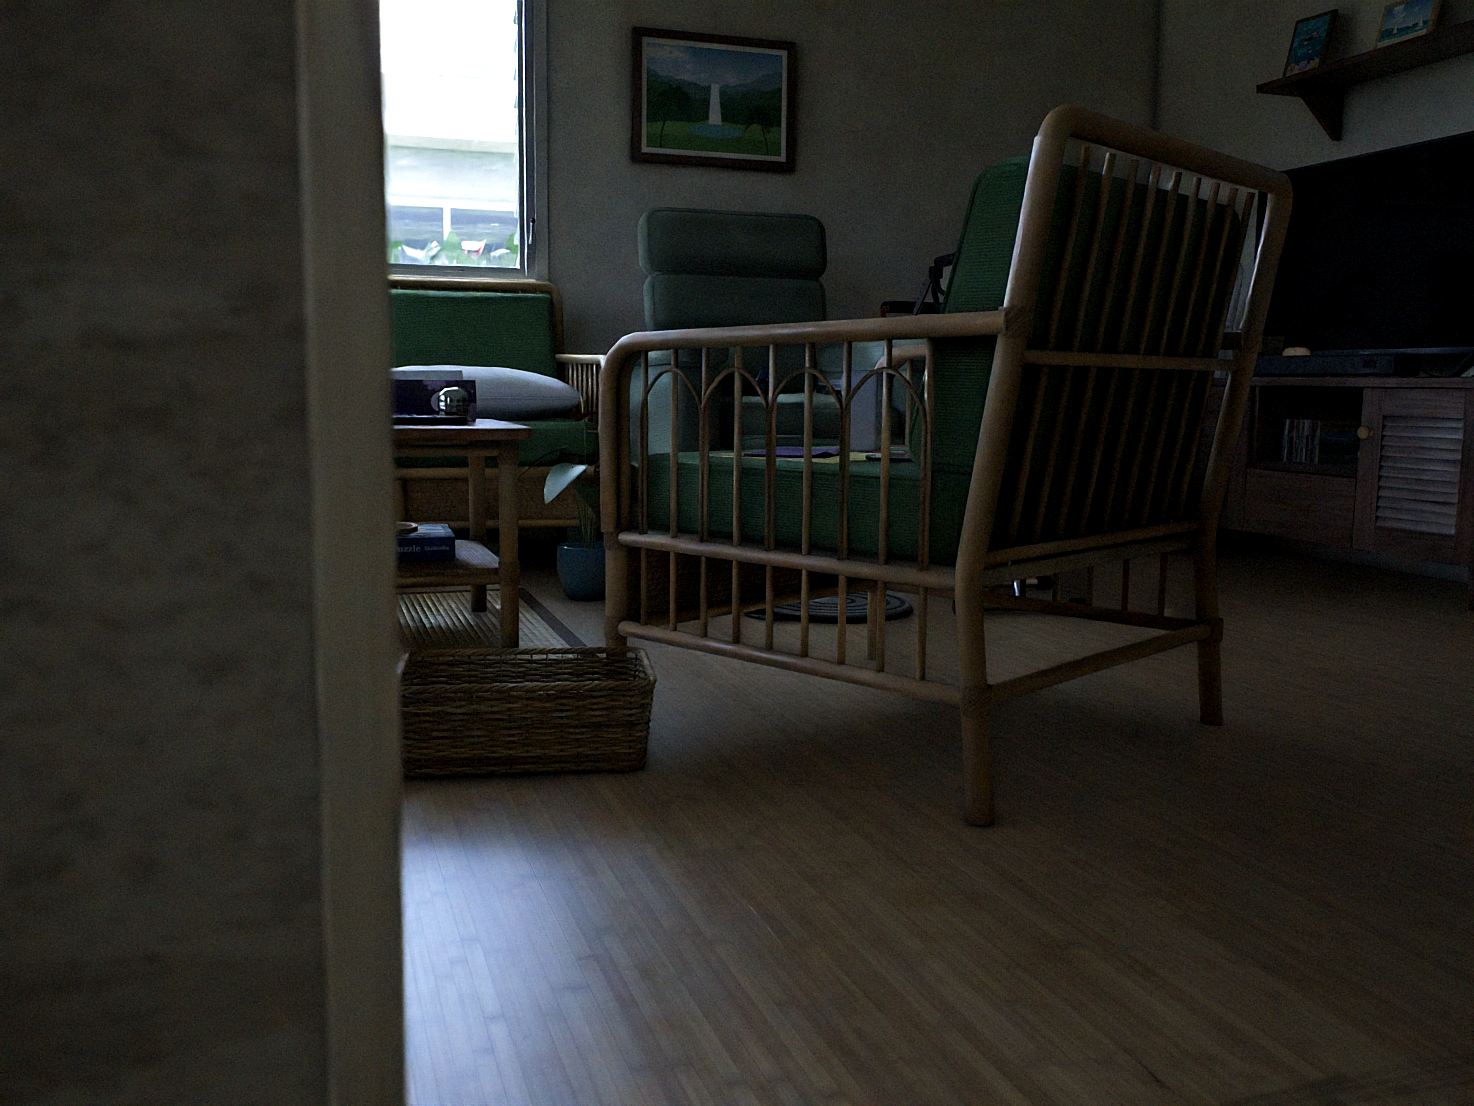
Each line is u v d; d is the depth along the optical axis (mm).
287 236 312
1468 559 3092
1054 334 1598
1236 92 4451
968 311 1582
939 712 2117
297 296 315
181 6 299
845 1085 987
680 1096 969
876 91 4512
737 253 3962
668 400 3358
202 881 324
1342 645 2710
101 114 297
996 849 1494
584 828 1548
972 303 1577
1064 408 1664
